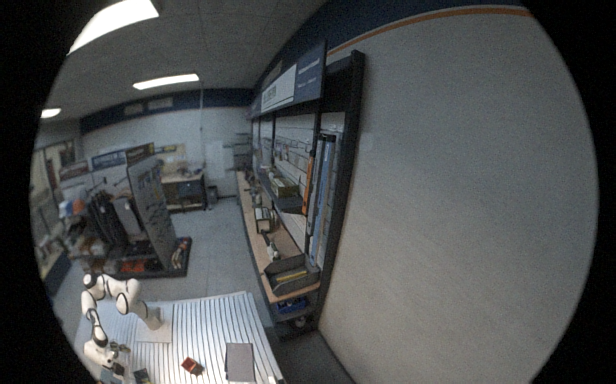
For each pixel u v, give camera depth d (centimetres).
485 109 23.2
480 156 27.8
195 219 308.8
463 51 21.6
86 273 71.8
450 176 36.8
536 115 10.7
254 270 202.4
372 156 63.7
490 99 21.0
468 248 32.4
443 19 20.6
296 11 74.4
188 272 184.0
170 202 322.9
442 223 40.3
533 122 12.1
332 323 112.0
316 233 90.8
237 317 89.6
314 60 54.2
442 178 39.2
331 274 105.0
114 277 108.3
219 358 57.9
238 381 47.6
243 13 69.3
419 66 36.0
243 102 345.8
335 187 83.8
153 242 140.8
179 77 164.3
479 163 28.4
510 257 20.4
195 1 38.6
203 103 298.6
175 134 292.1
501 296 20.3
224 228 298.2
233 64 177.9
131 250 130.1
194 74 171.7
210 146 350.3
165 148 288.7
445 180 38.4
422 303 45.4
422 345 41.5
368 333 72.9
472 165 30.3
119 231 110.7
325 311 121.0
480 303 25.9
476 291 28.1
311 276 105.5
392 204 57.8
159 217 171.5
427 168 43.4
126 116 196.6
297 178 127.4
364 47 52.5
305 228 124.3
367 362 72.7
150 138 258.3
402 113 47.4
